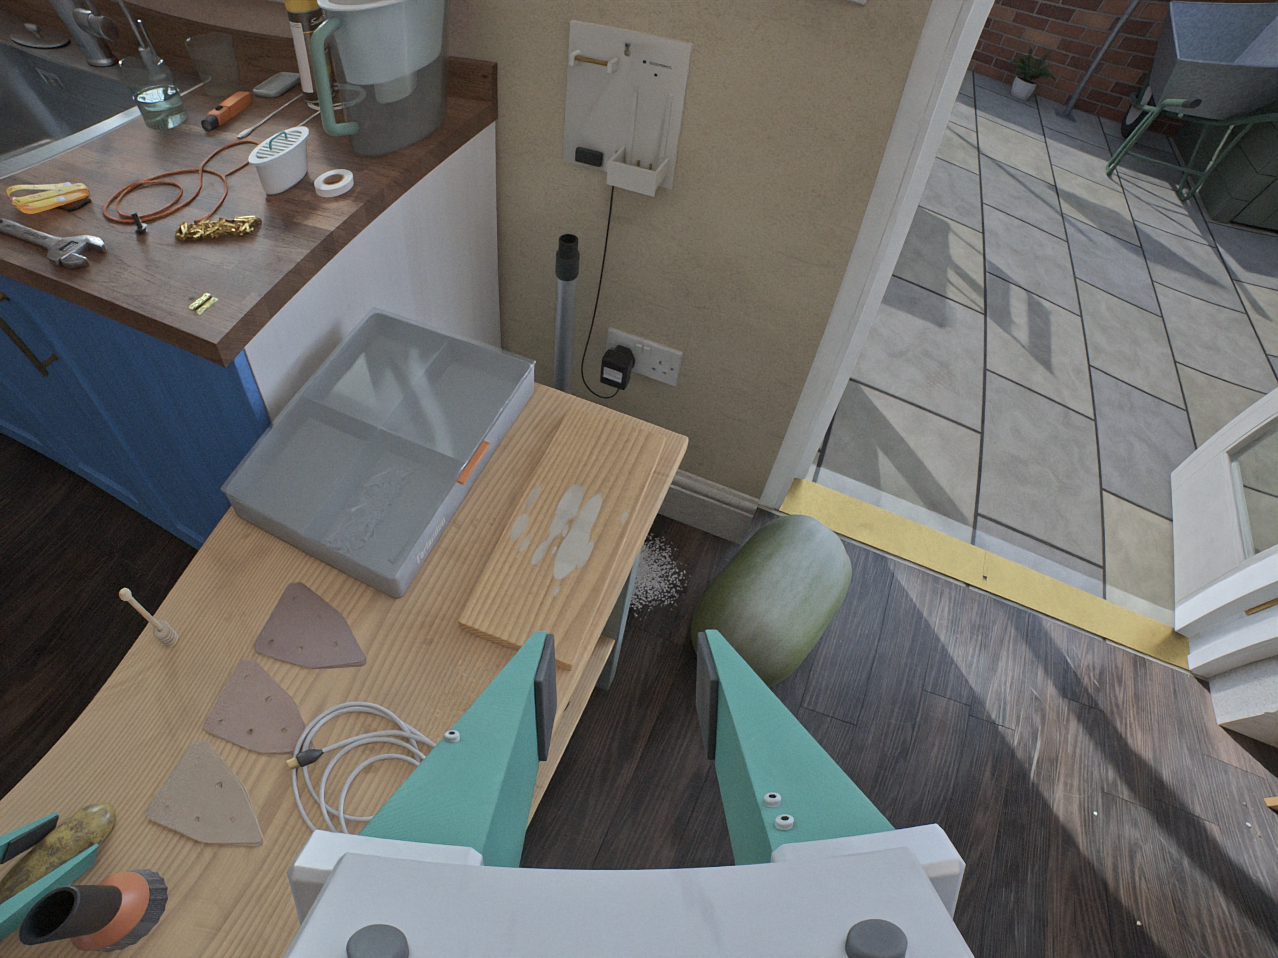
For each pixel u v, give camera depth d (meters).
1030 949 1.162
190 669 0.652
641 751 1.388
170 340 0.736
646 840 1.279
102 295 0.735
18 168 0.885
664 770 1.368
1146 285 2.673
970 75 4.014
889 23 0.750
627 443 0.851
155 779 0.580
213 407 0.873
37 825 0.515
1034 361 2.216
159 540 1.544
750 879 0.071
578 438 0.850
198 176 0.899
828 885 0.069
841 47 0.801
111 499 1.594
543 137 1.092
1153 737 1.439
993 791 1.355
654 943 0.061
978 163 3.121
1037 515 1.820
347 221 0.841
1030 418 2.045
